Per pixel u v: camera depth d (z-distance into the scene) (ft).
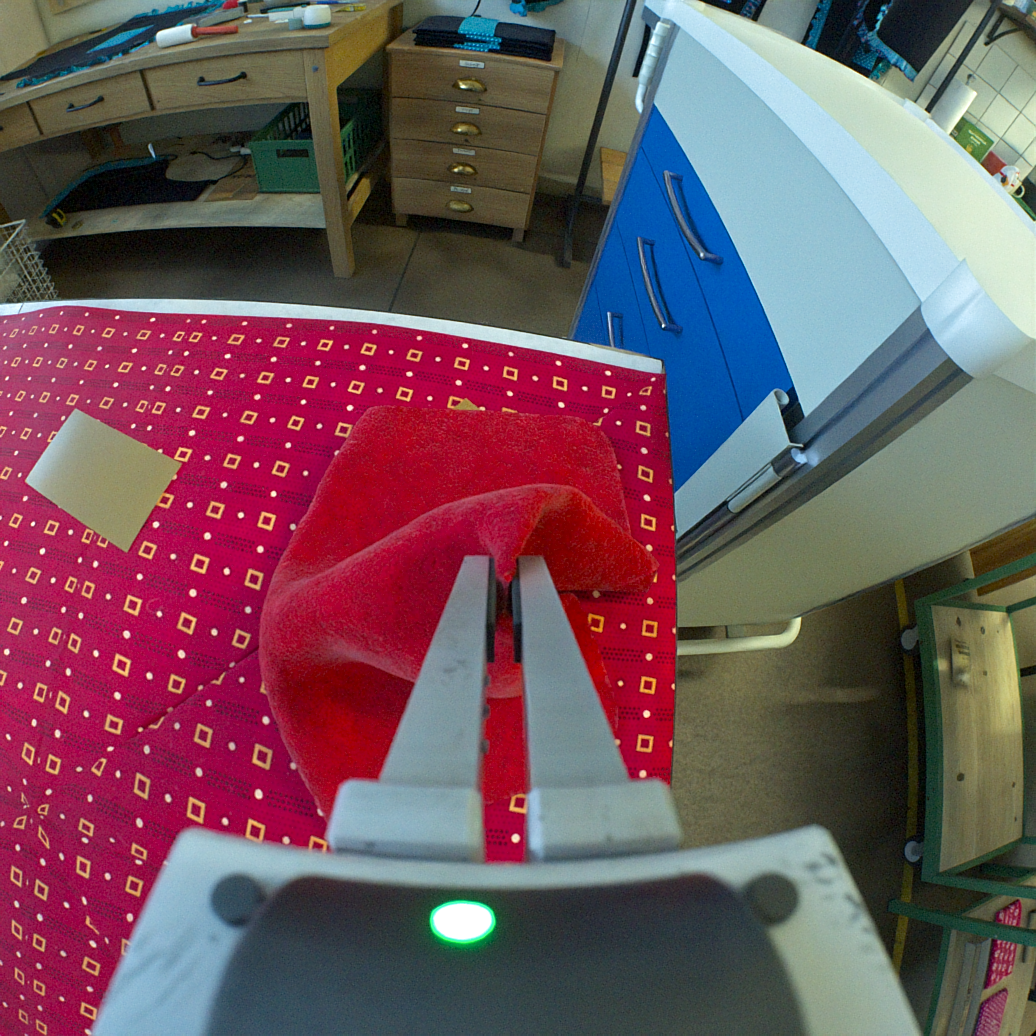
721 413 1.498
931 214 0.730
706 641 3.045
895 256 0.697
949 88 2.888
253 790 0.490
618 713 0.586
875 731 3.540
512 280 5.052
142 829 0.440
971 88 2.870
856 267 0.848
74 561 0.556
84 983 0.321
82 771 0.450
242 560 0.599
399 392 0.732
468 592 0.398
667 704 0.598
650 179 2.004
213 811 0.470
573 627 0.616
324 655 0.501
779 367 1.181
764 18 3.201
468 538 0.473
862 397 0.895
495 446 0.699
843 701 3.628
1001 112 2.911
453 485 0.664
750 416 1.227
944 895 2.871
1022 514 1.314
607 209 5.968
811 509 1.269
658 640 0.631
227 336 0.740
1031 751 3.577
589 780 0.220
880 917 2.802
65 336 0.688
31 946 0.319
